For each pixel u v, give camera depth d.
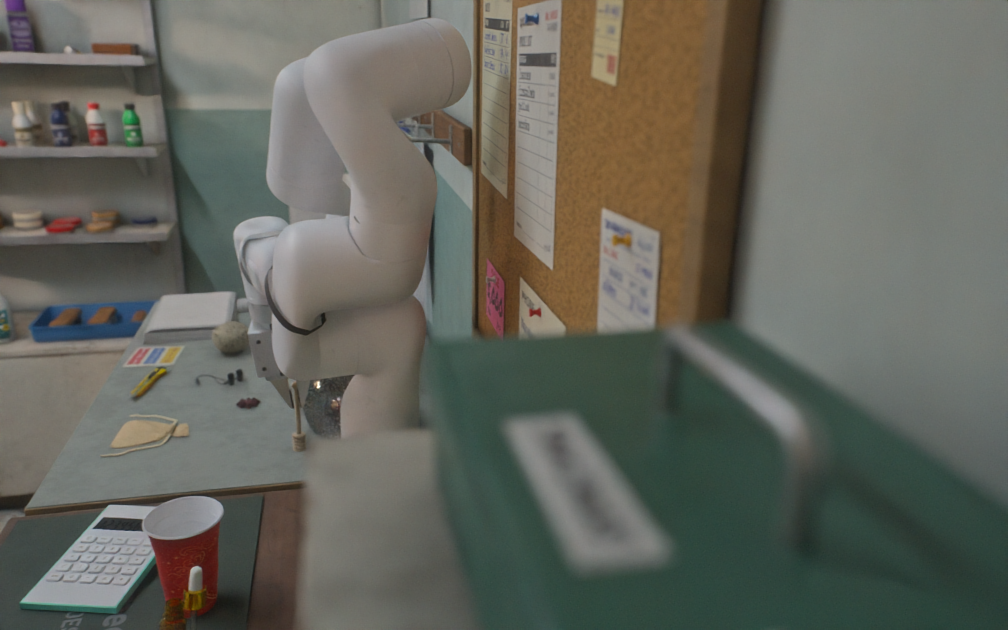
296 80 0.835
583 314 0.615
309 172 0.899
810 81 0.345
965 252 0.268
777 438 0.200
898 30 0.293
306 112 0.840
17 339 2.472
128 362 1.601
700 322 0.418
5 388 2.407
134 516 1.055
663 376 0.208
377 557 0.235
